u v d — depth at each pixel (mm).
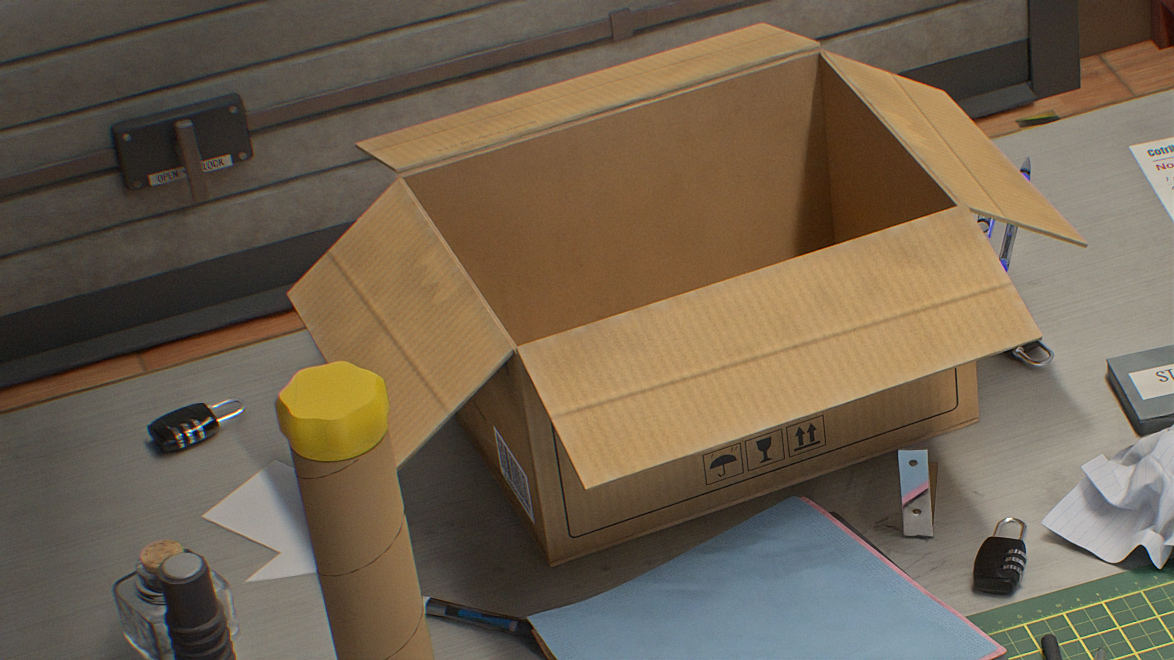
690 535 2139
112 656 2085
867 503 2152
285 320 3797
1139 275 2323
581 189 2235
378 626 1850
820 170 2311
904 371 2027
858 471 2178
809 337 2034
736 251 2321
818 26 3880
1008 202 2157
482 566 2129
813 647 2041
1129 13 4094
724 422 1997
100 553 2163
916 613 2058
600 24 3760
